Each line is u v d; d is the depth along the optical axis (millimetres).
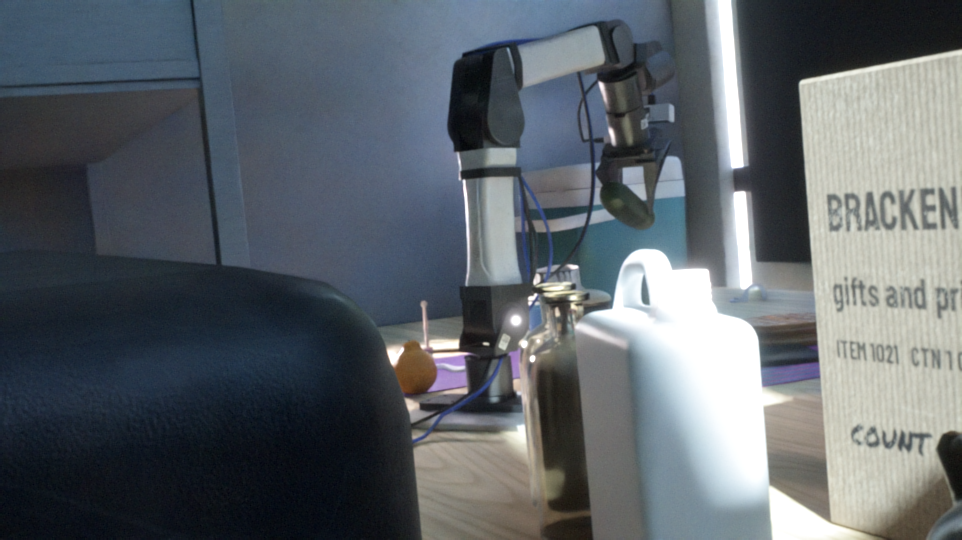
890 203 855
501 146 1546
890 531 892
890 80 841
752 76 2931
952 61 791
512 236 1569
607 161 1742
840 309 913
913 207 836
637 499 757
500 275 1551
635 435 748
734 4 2985
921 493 860
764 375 1665
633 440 752
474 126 1542
